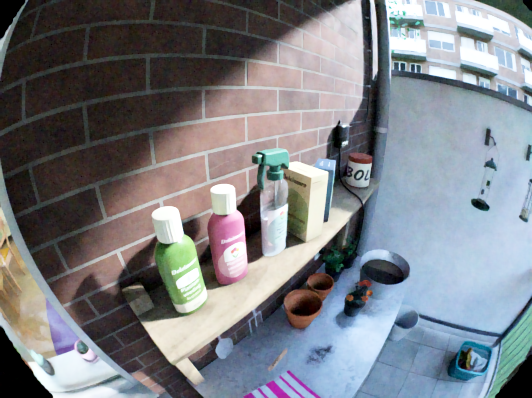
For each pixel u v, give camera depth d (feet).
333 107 2.606
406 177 4.238
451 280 3.866
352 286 3.129
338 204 2.478
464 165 3.300
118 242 1.033
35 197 0.596
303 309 2.692
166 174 1.214
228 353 1.868
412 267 4.560
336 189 2.871
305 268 3.156
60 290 0.712
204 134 1.355
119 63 0.807
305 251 1.726
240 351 2.119
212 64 1.242
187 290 1.053
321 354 2.065
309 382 1.710
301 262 1.608
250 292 1.323
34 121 0.525
